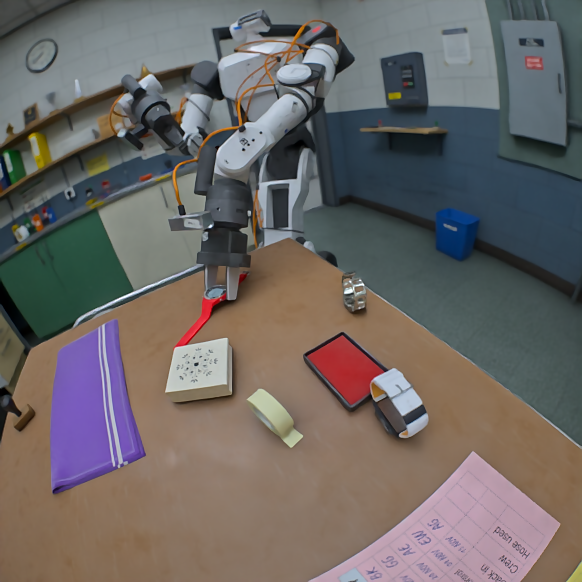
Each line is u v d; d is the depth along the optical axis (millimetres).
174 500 195
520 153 1135
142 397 322
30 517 122
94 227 1574
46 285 1500
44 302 1529
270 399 244
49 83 1133
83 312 1751
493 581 66
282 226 913
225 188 445
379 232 2297
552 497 104
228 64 610
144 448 251
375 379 242
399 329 362
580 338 850
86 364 386
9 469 173
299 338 385
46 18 758
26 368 385
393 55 1497
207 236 479
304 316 425
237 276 488
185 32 1507
